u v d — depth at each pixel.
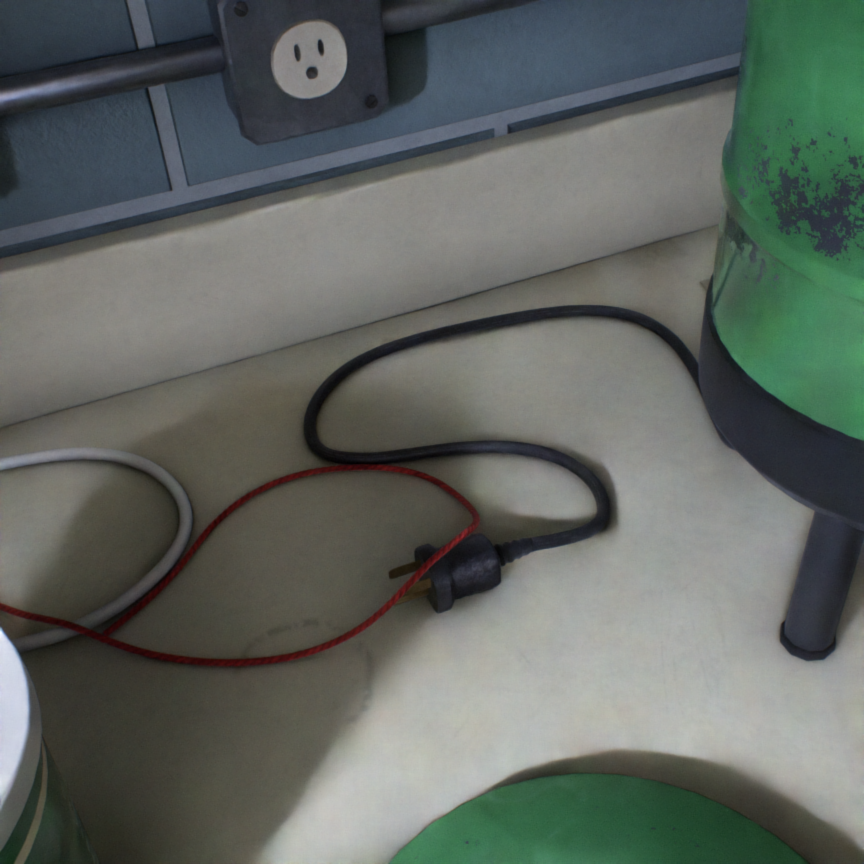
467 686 0.534
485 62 0.695
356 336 0.741
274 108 0.614
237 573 0.594
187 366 0.715
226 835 0.486
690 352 0.700
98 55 0.607
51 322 0.662
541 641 0.551
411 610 0.569
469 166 0.706
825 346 0.441
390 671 0.543
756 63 0.427
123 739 0.524
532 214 0.746
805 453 0.473
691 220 0.801
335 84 0.617
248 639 0.562
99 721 0.532
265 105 0.612
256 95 0.606
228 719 0.528
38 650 0.565
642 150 0.749
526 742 0.510
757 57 0.425
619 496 0.620
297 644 0.558
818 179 0.409
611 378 0.695
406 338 0.725
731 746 0.504
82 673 0.553
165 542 0.614
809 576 0.513
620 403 0.677
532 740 0.511
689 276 0.770
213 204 0.682
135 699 0.540
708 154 0.772
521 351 0.720
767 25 0.413
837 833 0.472
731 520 0.603
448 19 0.645
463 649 0.550
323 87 0.616
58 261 0.642
